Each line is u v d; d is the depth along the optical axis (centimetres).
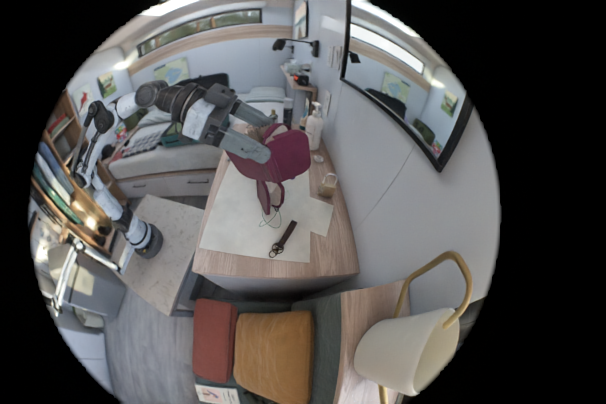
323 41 40.5
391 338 9.8
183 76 143.7
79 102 47.9
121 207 42.1
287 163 28.6
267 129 24.2
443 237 12.4
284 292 68.0
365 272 35.1
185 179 128.2
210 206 50.1
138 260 57.6
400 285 18.8
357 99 33.7
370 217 35.2
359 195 40.9
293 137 23.6
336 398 10.1
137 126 151.4
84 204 92.9
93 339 45.4
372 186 34.0
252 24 88.1
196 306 61.3
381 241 29.9
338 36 27.2
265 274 38.9
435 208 14.4
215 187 54.3
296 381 26.7
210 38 101.0
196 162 115.7
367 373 9.4
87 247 30.7
